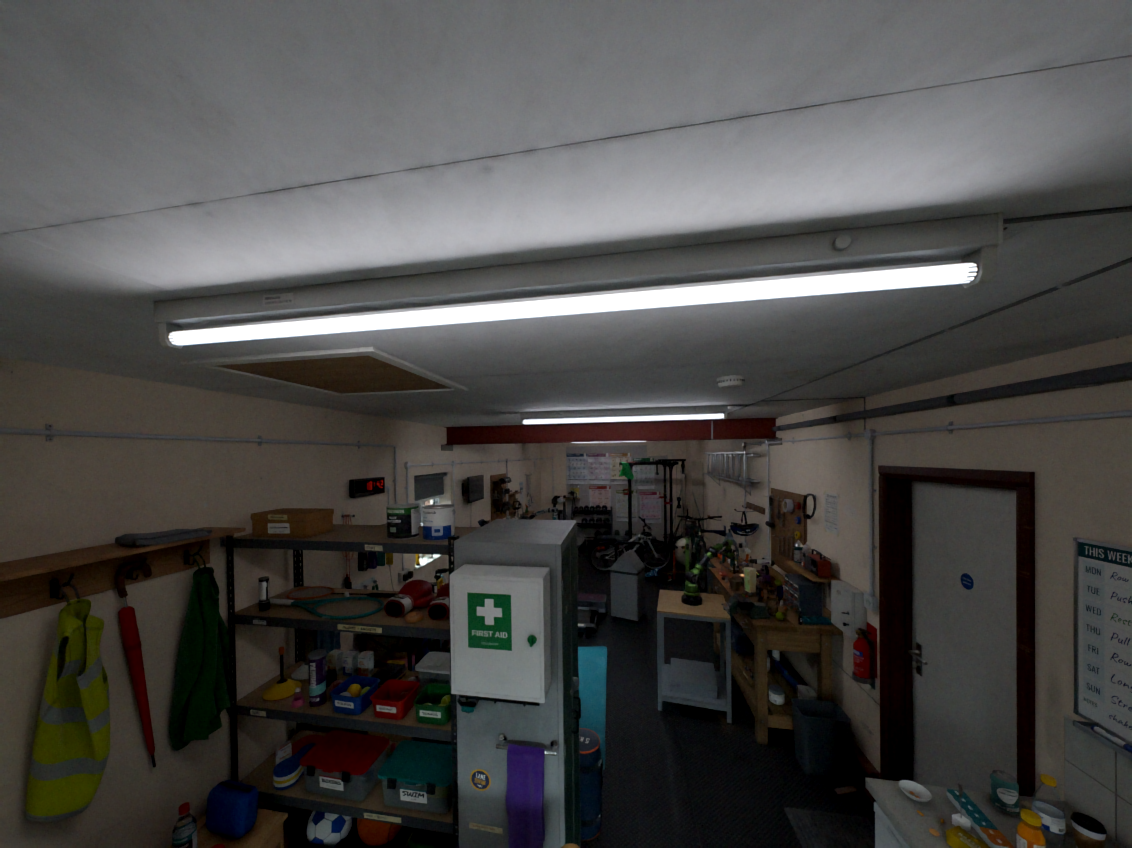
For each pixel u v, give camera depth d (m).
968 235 0.595
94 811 1.536
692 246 0.666
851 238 0.623
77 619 1.391
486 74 0.365
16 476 1.348
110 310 0.922
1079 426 1.372
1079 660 1.370
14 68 0.353
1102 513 1.310
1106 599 1.292
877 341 1.270
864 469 2.584
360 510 3.126
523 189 0.523
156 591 1.749
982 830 1.291
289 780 2.021
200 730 1.761
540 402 2.616
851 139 0.446
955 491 2.015
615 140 0.443
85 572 1.504
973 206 0.572
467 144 0.446
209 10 0.310
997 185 0.528
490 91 0.382
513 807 1.598
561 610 1.622
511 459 7.483
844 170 0.496
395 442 3.625
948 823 1.349
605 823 2.364
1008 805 1.375
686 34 0.332
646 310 0.969
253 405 2.223
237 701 2.052
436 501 4.772
